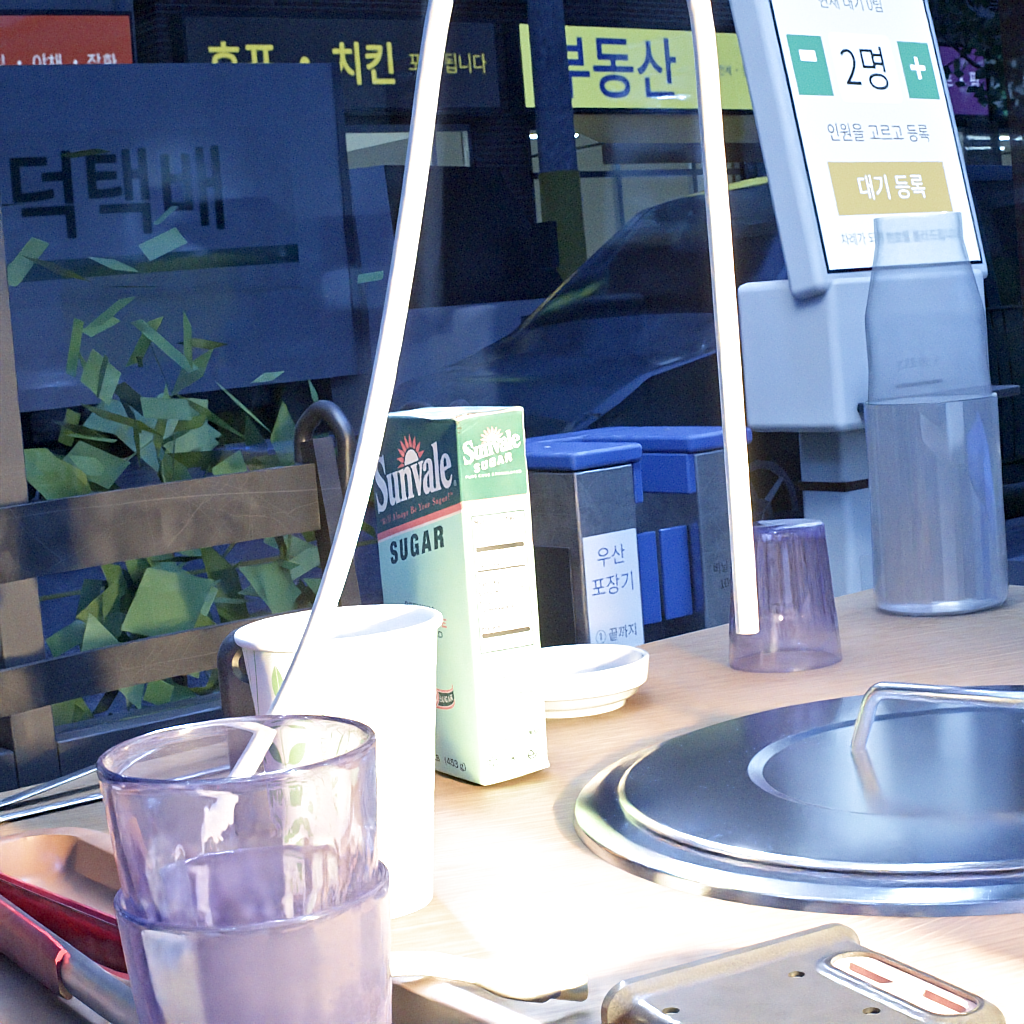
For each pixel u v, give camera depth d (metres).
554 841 0.790
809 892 0.672
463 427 0.873
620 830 0.770
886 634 1.184
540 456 1.996
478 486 0.878
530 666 0.898
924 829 0.710
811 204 2.154
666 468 2.092
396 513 0.928
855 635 1.190
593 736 0.978
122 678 1.575
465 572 0.879
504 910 0.703
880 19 2.285
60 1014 0.614
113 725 2.030
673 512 2.110
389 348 0.585
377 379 0.588
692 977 0.559
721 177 0.590
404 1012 0.564
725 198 0.591
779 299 2.218
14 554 1.517
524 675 0.897
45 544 1.540
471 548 0.878
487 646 0.884
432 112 0.569
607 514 1.995
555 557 2.002
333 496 1.711
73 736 1.987
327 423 1.993
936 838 0.697
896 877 0.671
